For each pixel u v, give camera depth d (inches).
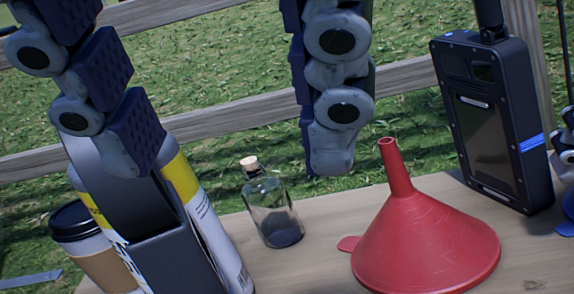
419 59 56.96
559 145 14.56
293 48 5.45
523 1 54.66
